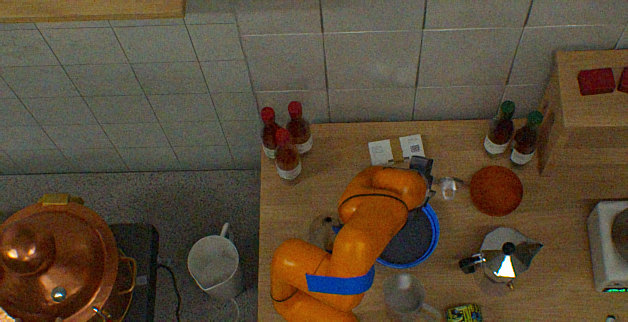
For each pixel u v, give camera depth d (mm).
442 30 1818
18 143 2339
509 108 1908
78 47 1877
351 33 1830
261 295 2030
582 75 1797
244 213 2381
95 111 2161
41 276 1914
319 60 1934
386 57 1922
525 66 1956
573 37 1842
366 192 1619
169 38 1842
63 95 2082
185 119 2201
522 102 2120
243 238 2356
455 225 2062
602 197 2066
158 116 2186
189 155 2410
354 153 2144
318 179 2125
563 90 1818
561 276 2004
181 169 2503
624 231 1890
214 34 1827
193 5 1727
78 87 2045
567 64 1839
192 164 2469
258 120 2206
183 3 1461
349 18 1776
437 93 2077
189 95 2081
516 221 2057
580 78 1800
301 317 1727
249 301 2292
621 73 1824
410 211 1736
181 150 2379
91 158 2431
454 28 1810
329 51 1898
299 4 1730
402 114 2181
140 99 2101
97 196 2425
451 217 2070
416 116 2191
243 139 2312
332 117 2198
